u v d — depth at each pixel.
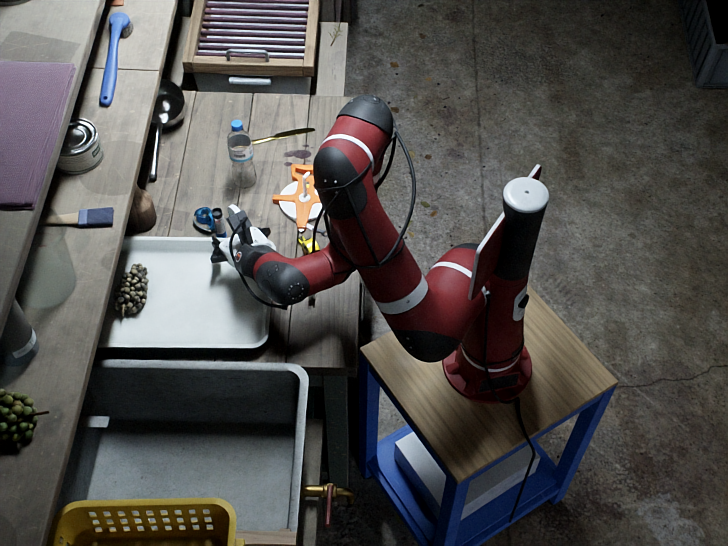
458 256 1.805
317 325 2.052
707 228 3.272
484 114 3.617
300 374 1.906
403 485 2.512
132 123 1.726
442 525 2.172
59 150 1.263
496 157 3.476
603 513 2.630
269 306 1.919
